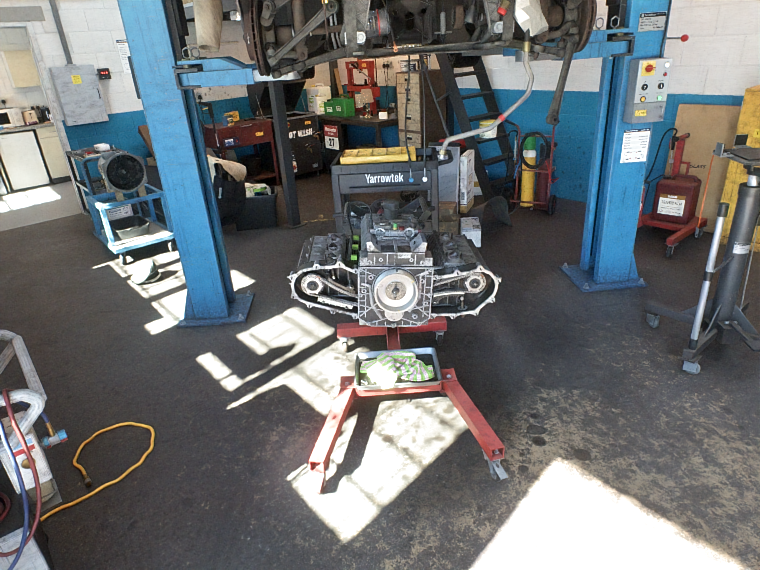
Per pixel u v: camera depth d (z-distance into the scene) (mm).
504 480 2218
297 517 2115
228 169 5648
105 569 1957
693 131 4490
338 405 2464
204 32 1637
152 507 2211
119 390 3004
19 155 7771
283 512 2142
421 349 2803
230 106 7225
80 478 2392
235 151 7458
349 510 2129
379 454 2405
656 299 3560
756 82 4120
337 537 2017
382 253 2023
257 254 4835
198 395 2910
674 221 4374
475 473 2264
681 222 4341
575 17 2379
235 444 2530
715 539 1904
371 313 2130
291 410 2737
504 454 2354
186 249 3468
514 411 2614
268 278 4317
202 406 2818
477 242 4614
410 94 6186
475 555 1909
